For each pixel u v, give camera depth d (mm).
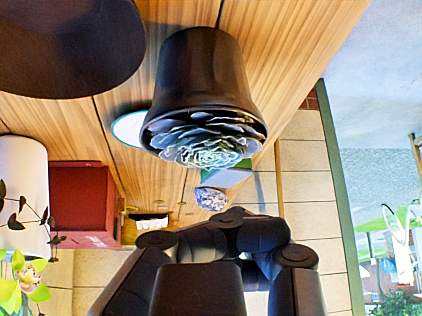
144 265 102
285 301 98
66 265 1287
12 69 302
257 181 1675
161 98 298
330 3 298
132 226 899
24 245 430
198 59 300
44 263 437
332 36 341
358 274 1567
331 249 1602
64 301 1227
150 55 355
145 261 104
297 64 384
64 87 323
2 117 445
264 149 609
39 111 440
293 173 1721
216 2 293
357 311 1499
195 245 119
